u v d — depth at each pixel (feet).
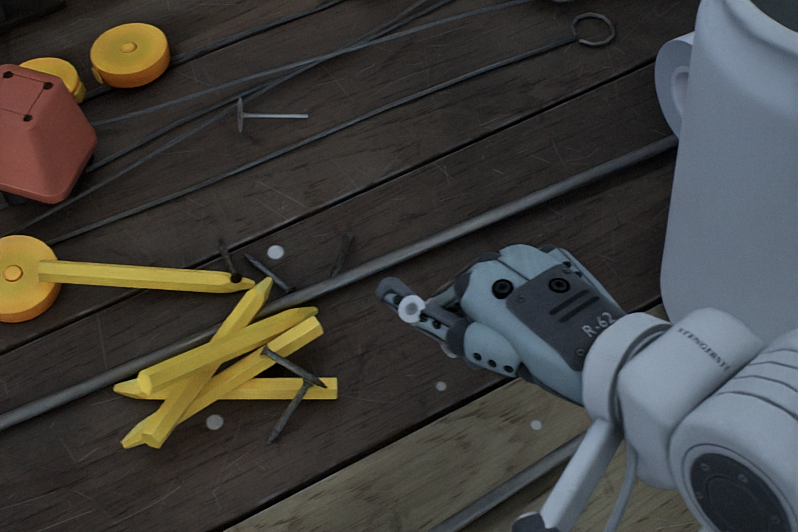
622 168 2.222
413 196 2.220
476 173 2.250
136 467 1.910
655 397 1.172
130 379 2.001
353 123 2.325
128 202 2.217
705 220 1.750
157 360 1.993
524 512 1.866
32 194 2.120
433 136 2.306
